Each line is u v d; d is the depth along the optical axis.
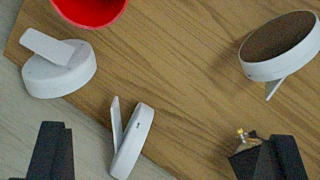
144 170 0.692
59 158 0.095
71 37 0.636
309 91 0.605
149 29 0.607
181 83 0.637
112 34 0.621
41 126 0.100
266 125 0.642
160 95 0.653
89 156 0.643
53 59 0.570
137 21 0.605
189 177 0.715
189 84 0.635
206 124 0.661
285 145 0.101
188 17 0.588
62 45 0.599
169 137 0.685
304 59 0.479
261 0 0.559
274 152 0.101
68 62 0.576
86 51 0.591
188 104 0.651
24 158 0.574
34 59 0.610
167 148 0.696
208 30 0.591
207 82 0.628
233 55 0.601
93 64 0.587
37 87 0.557
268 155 0.101
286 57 0.477
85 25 0.515
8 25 0.730
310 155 0.652
